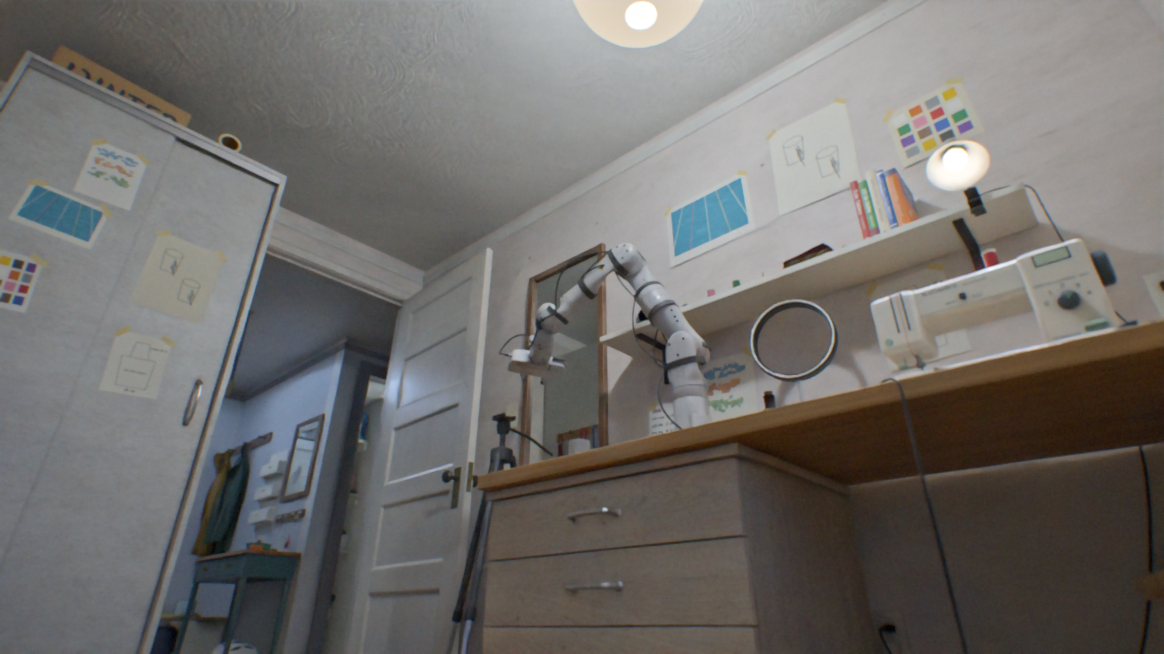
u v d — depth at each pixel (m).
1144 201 1.404
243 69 2.325
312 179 2.902
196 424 2.001
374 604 2.671
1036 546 1.323
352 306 4.062
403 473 2.863
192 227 2.178
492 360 2.896
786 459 1.342
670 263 2.330
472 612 1.751
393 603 2.570
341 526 4.028
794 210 2.041
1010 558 1.346
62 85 1.981
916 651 1.402
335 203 3.069
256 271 2.266
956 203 1.689
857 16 2.132
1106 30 1.583
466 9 2.102
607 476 1.380
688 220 2.350
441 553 2.445
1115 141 1.484
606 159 2.786
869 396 1.027
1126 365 0.856
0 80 2.364
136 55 2.265
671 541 1.228
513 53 2.266
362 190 2.978
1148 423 1.106
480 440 2.748
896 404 1.006
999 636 1.313
